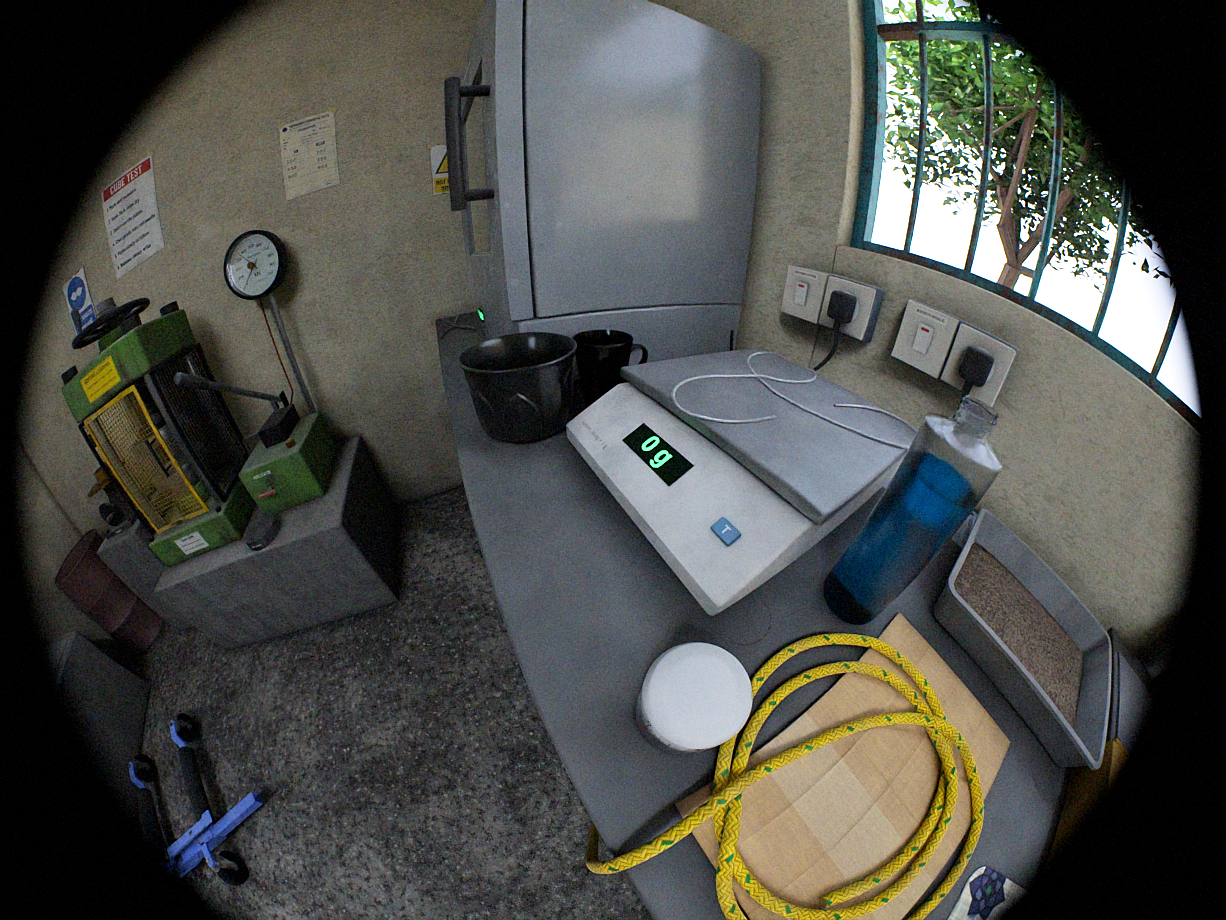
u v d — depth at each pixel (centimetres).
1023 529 24.2
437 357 124.5
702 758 15.8
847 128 26.9
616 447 34.8
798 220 43.7
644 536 30.8
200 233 44.1
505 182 32.1
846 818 10.5
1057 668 10.4
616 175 36.9
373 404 120.6
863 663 18.1
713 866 10.2
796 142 35.4
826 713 16.5
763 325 60.7
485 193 34.2
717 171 41.6
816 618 23.0
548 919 35.4
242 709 60.6
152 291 39.9
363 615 104.2
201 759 37.1
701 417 30.2
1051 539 19.9
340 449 114.0
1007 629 15.8
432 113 66.3
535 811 60.6
